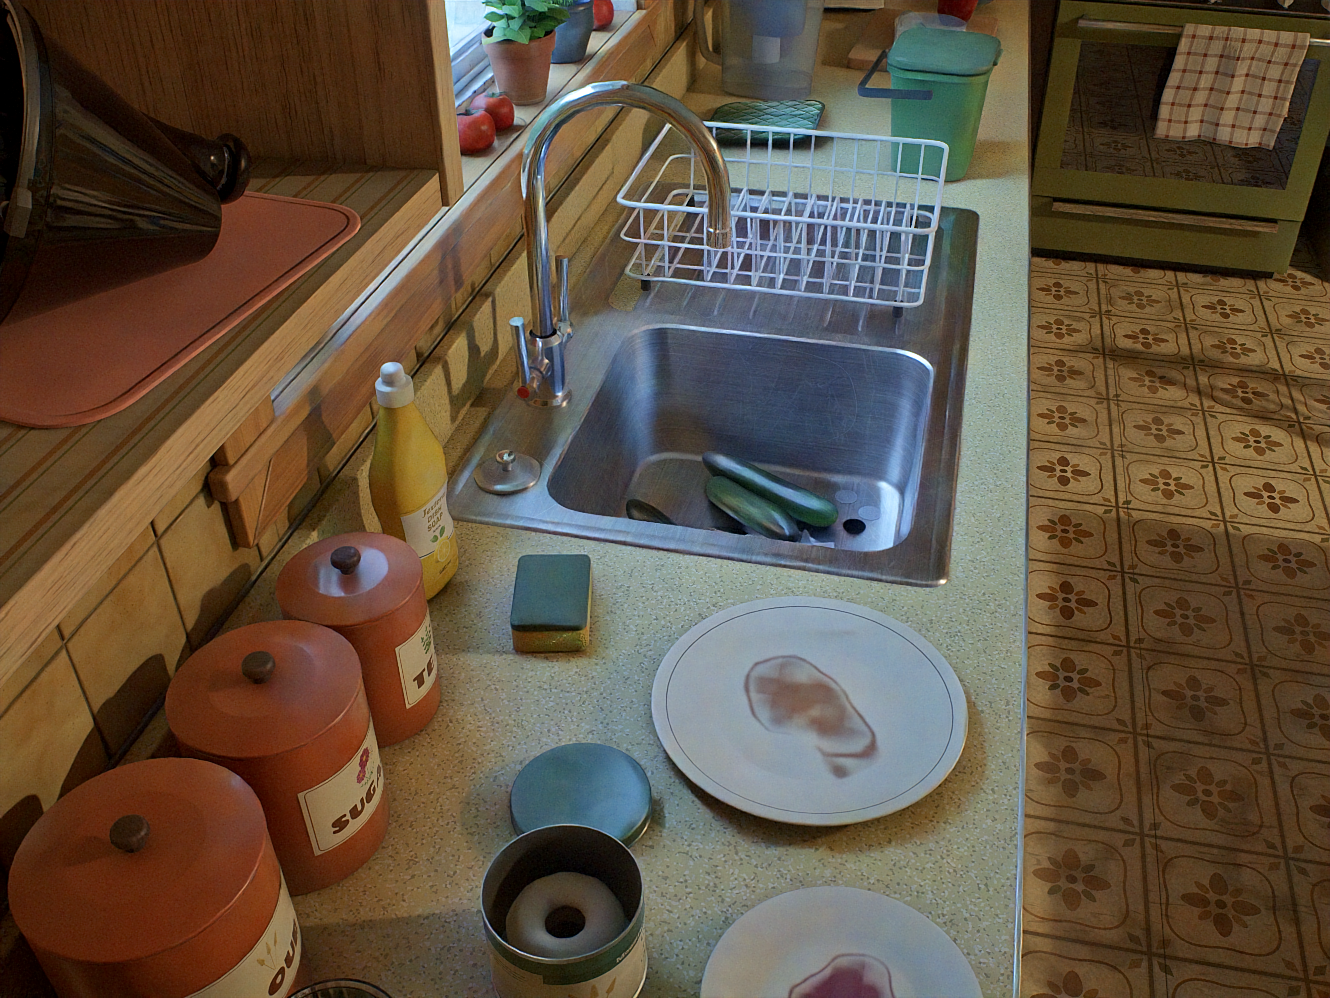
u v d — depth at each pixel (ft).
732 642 3.471
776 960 2.684
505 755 3.197
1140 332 11.032
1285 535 8.679
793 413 5.082
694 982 2.670
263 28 2.053
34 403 1.522
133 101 2.193
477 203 4.346
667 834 2.990
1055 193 11.666
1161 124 10.832
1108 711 7.353
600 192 5.813
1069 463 9.411
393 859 2.936
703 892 2.856
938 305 5.136
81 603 2.618
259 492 3.188
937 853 2.935
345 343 3.528
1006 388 4.608
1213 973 5.938
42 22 2.142
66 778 2.635
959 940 2.743
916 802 3.059
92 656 2.678
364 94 2.082
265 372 1.661
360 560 3.107
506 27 4.899
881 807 2.970
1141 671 7.617
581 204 5.542
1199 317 11.253
